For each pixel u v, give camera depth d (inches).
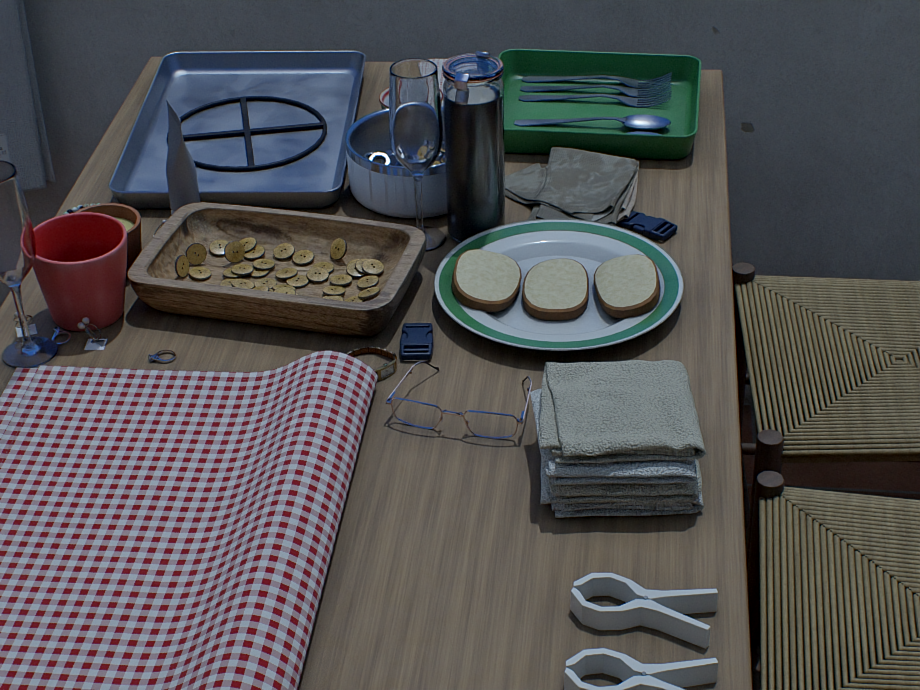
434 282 74.31
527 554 60.83
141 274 73.50
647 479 61.23
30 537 61.66
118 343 72.56
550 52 92.28
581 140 84.60
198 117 89.72
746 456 112.73
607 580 58.54
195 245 76.32
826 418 86.38
